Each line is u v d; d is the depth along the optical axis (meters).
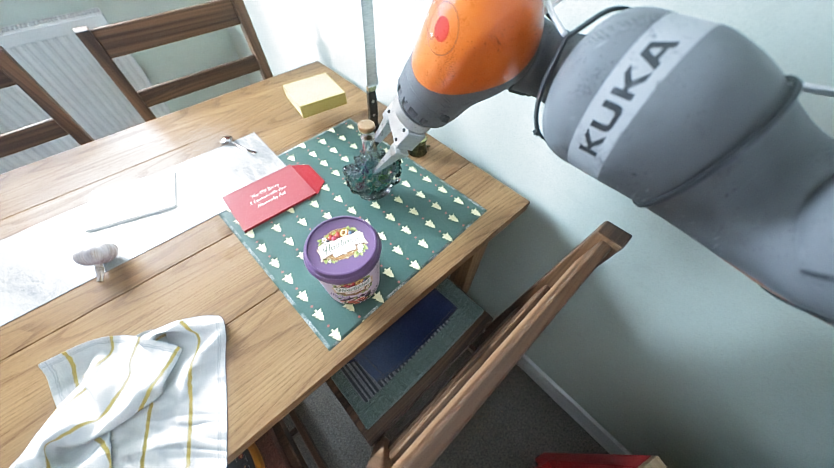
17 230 0.583
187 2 1.454
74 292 0.508
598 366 0.804
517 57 0.325
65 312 0.488
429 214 0.613
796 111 0.212
